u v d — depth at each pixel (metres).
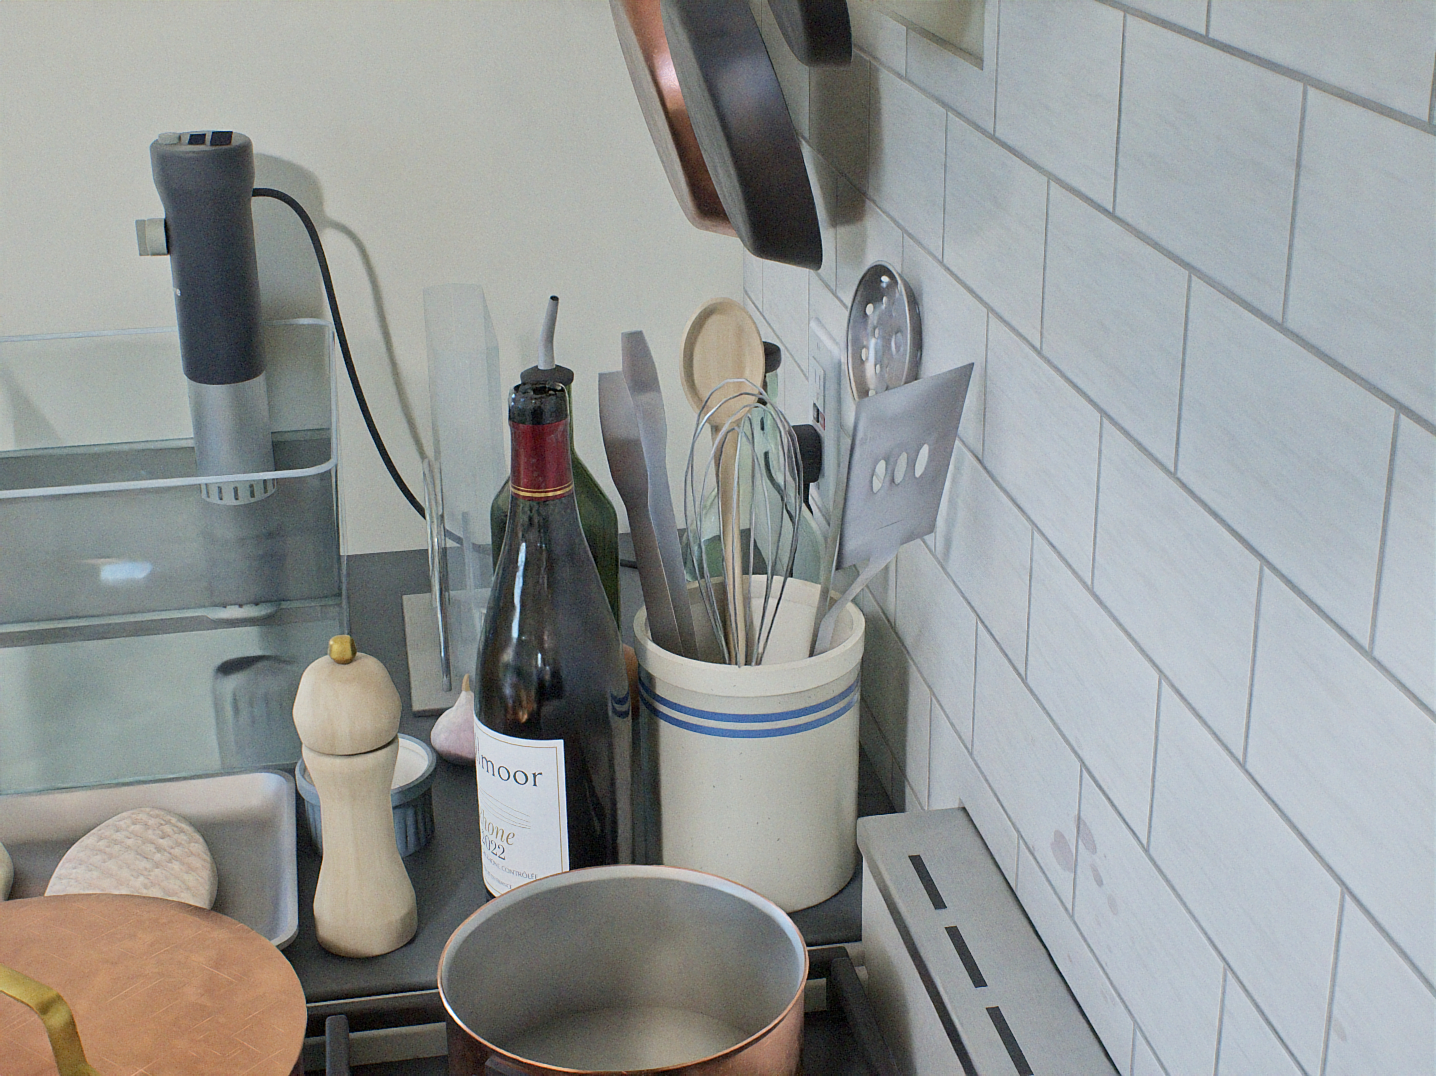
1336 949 0.663
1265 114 0.666
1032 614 0.948
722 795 1.108
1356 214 0.611
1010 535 0.972
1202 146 0.718
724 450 1.163
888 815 1.084
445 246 1.551
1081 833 0.904
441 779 1.285
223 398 1.458
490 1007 0.988
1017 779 0.991
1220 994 0.762
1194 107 0.722
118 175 1.490
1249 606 0.709
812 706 1.096
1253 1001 0.732
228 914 1.144
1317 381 0.645
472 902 1.154
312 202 1.521
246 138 1.417
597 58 1.520
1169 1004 0.814
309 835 1.209
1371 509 0.616
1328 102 0.623
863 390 1.143
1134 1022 0.856
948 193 1.029
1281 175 0.658
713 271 1.595
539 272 1.571
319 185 1.518
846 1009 1.047
